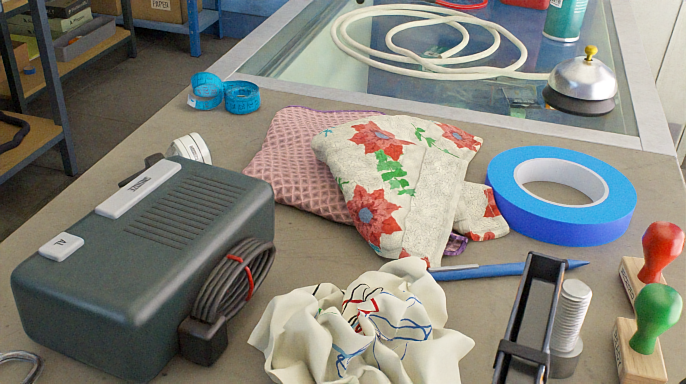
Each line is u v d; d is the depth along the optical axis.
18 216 2.077
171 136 0.674
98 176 0.604
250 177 0.494
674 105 2.442
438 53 1.405
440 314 0.453
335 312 0.403
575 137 0.714
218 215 0.449
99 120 2.638
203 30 3.511
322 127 0.683
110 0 3.224
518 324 0.303
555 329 0.415
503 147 0.687
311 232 0.548
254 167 0.581
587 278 0.515
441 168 0.557
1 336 0.436
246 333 0.448
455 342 0.409
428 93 1.577
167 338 0.400
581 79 0.746
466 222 0.542
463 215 0.544
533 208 0.550
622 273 0.506
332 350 0.404
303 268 0.509
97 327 0.378
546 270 0.283
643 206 0.605
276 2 3.316
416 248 0.503
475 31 1.469
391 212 0.520
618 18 1.074
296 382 0.386
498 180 0.585
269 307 0.424
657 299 0.401
